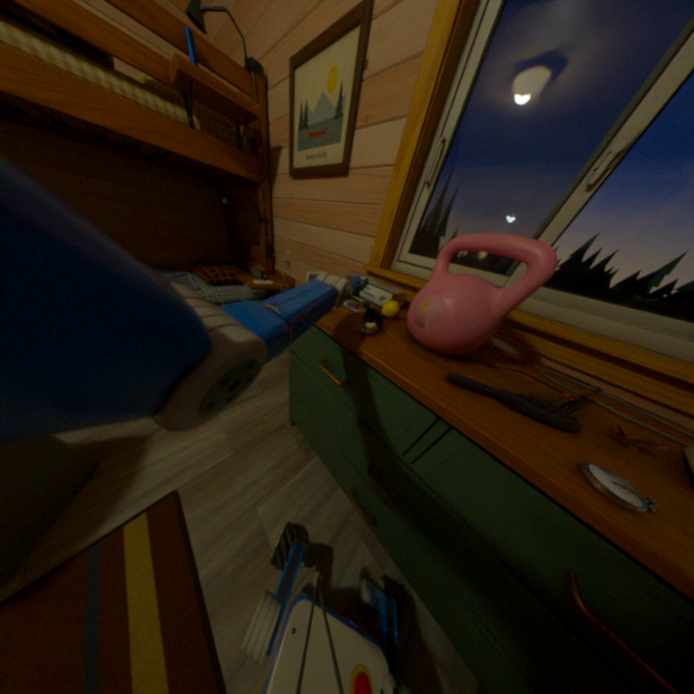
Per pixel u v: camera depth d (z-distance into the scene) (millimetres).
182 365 90
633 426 347
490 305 344
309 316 277
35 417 52
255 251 1602
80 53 662
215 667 474
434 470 369
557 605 274
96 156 1252
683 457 300
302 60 759
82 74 672
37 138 1097
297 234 1179
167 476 781
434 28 467
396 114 594
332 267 1034
